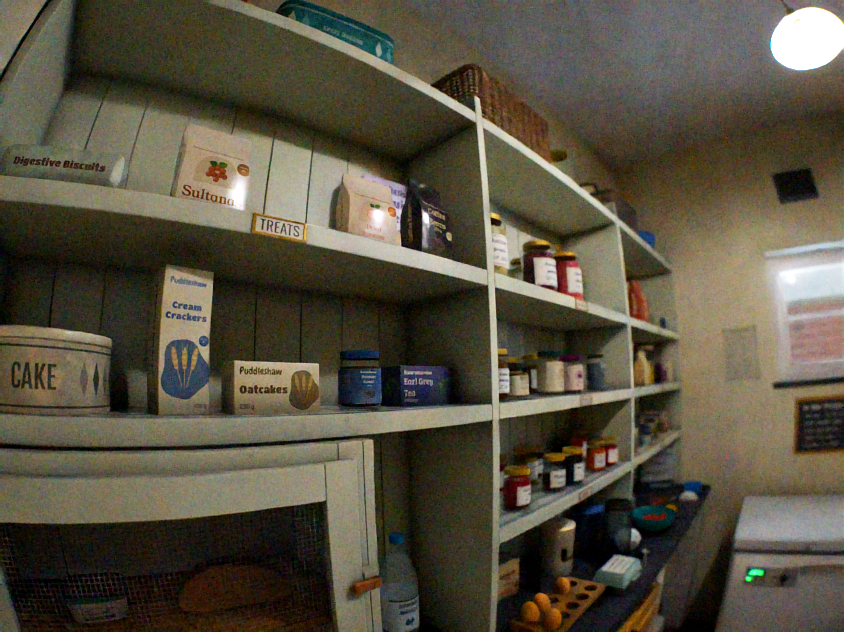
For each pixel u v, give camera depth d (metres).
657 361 2.079
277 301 0.770
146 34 0.441
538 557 1.021
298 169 0.817
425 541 0.898
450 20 1.223
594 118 1.815
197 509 0.364
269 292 0.759
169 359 0.455
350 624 0.468
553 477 1.027
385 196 0.708
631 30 1.153
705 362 1.884
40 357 0.312
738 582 1.084
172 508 0.346
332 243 0.568
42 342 0.315
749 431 1.656
